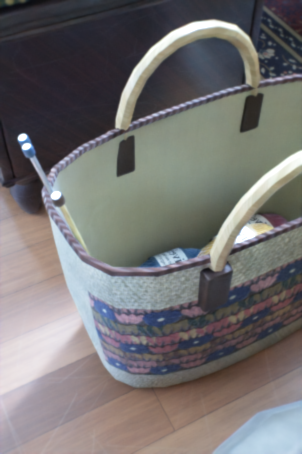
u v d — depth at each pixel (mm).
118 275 489
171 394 707
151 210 737
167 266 491
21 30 640
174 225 779
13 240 856
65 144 789
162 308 532
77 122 771
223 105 656
